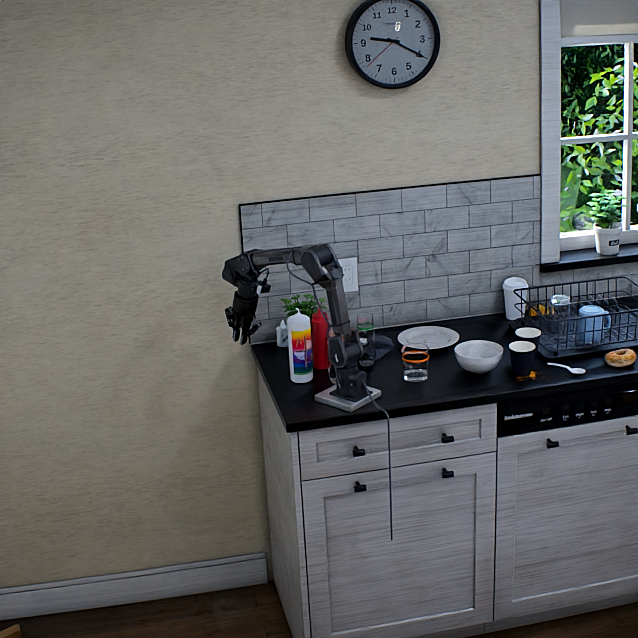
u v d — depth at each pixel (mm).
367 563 3423
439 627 3553
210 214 3591
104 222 3529
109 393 3719
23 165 3418
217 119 3495
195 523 3943
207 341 3730
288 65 3484
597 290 3956
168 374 3740
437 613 3541
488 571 3519
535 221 3819
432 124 3641
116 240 3556
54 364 3648
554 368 3429
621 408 3421
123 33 3349
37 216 3479
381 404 3262
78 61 3349
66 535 3858
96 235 3537
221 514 3951
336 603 3449
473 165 3716
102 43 3346
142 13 3341
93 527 3868
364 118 3589
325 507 3328
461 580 3517
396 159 3656
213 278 3663
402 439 3304
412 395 3307
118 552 3920
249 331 3507
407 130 3631
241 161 3555
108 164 3472
